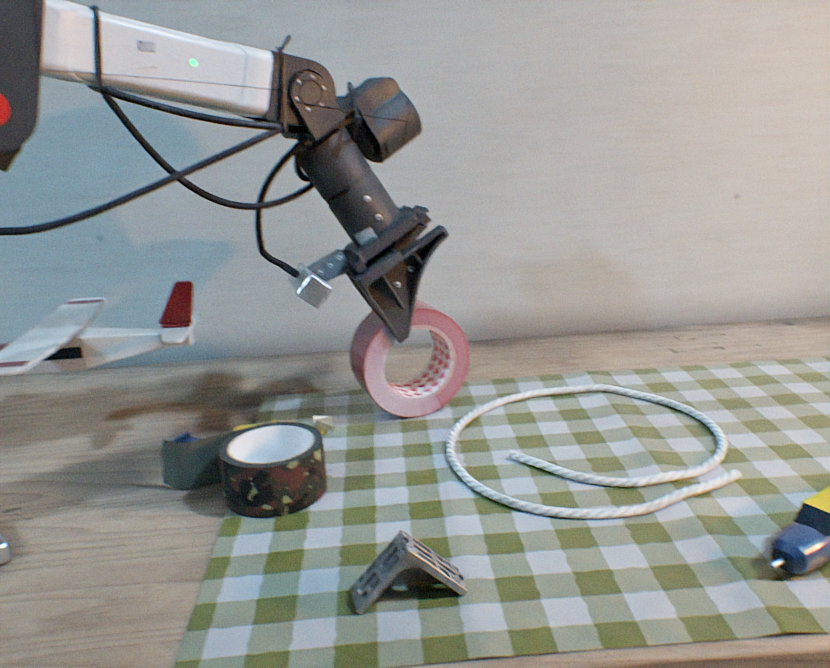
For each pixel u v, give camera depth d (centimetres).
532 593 54.9
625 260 105.3
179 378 99.6
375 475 72.0
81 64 62.1
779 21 97.5
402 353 103.8
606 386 86.4
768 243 105.7
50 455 80.6
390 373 97.0
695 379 89.6
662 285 106.6
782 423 77.9
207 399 92.3
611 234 104.1
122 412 90.2
